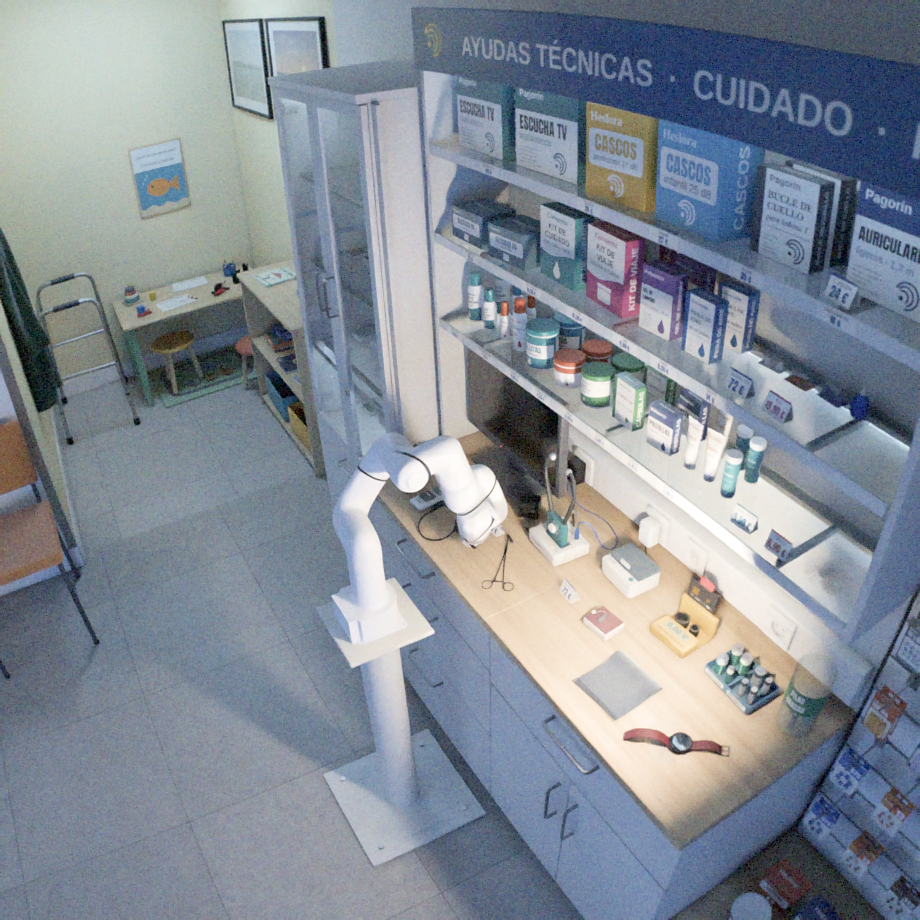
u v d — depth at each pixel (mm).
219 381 4661
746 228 1240
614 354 1898
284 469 3896
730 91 998
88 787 2407
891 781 1430
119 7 3633
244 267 4609
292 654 2910
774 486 1513
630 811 1473
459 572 1933
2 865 2138
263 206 4299
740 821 1433
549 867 2025
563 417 1759
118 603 3153
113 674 2832
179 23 3845
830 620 1198
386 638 1850
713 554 1734
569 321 1872
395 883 2140
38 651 2925
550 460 2011
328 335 2855
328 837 2275
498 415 2184
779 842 1753
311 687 2777
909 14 946
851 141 856
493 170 1658
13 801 2341
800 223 1088
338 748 2556
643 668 1653
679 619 1748
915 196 804
